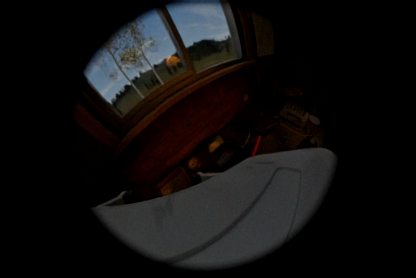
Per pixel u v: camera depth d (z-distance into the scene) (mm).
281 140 375
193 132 474
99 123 156
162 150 404
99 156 194
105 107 173
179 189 408
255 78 515
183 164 527
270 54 497
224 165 428
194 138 504
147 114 279
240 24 219
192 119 422
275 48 471
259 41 340
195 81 330
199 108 411
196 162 468
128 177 333
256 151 314
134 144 293
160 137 361
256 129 421
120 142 235
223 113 545
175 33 173
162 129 348
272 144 301
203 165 472
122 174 301
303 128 338
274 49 489
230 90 469
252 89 615
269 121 419
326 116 385
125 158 285
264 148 306
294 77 536
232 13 167
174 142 427
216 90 410
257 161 61
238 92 524
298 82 530
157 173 460
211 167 447
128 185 318
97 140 174
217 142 482
